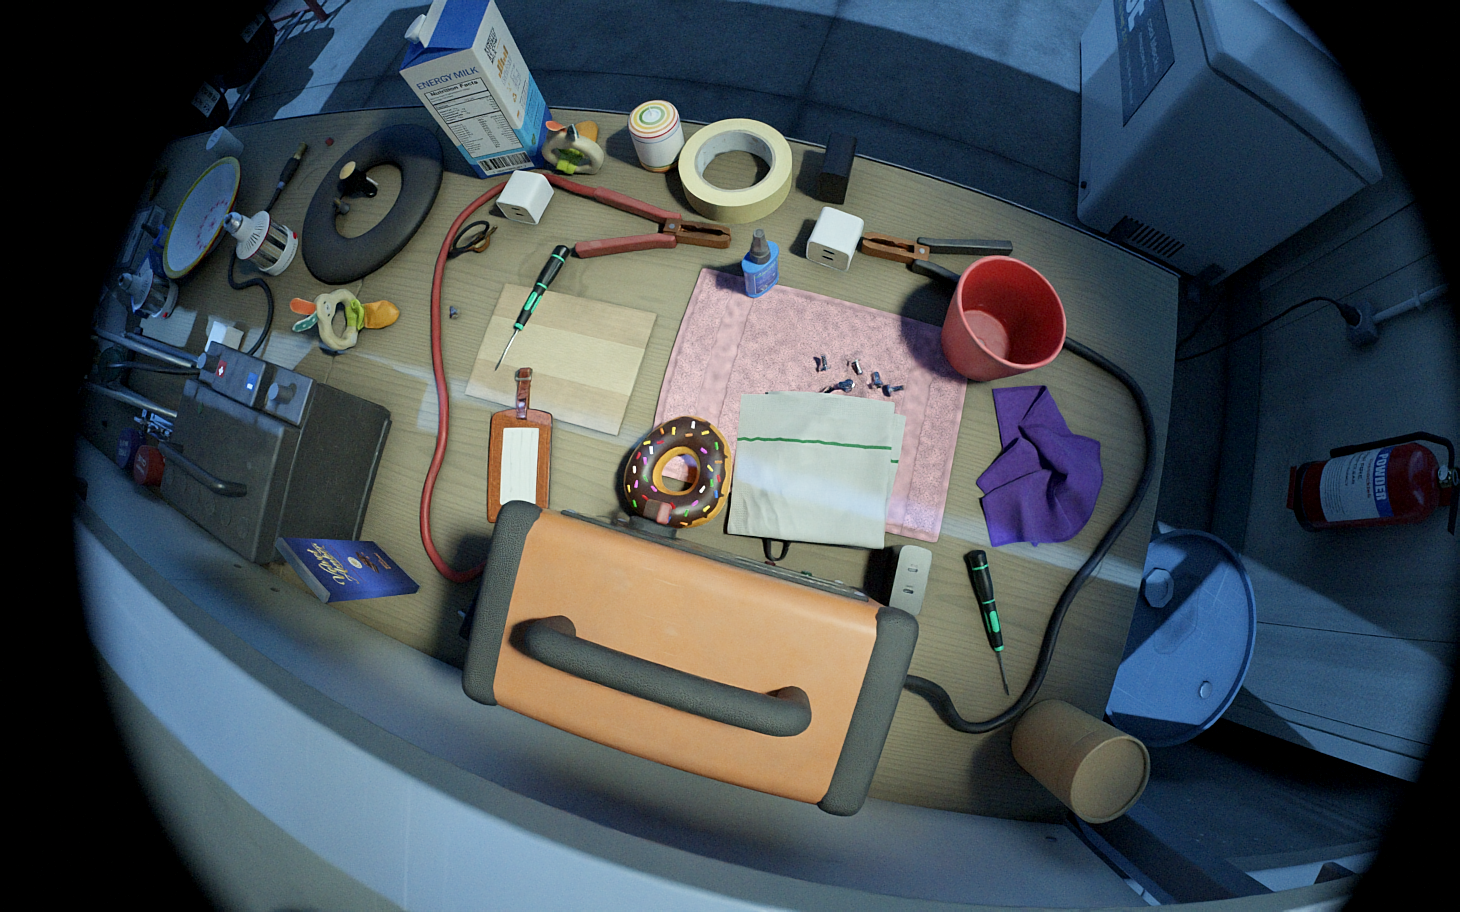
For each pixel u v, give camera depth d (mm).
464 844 112
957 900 372
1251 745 1405
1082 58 1571
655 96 1602
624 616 357
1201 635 910
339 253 595
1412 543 710
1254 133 868
